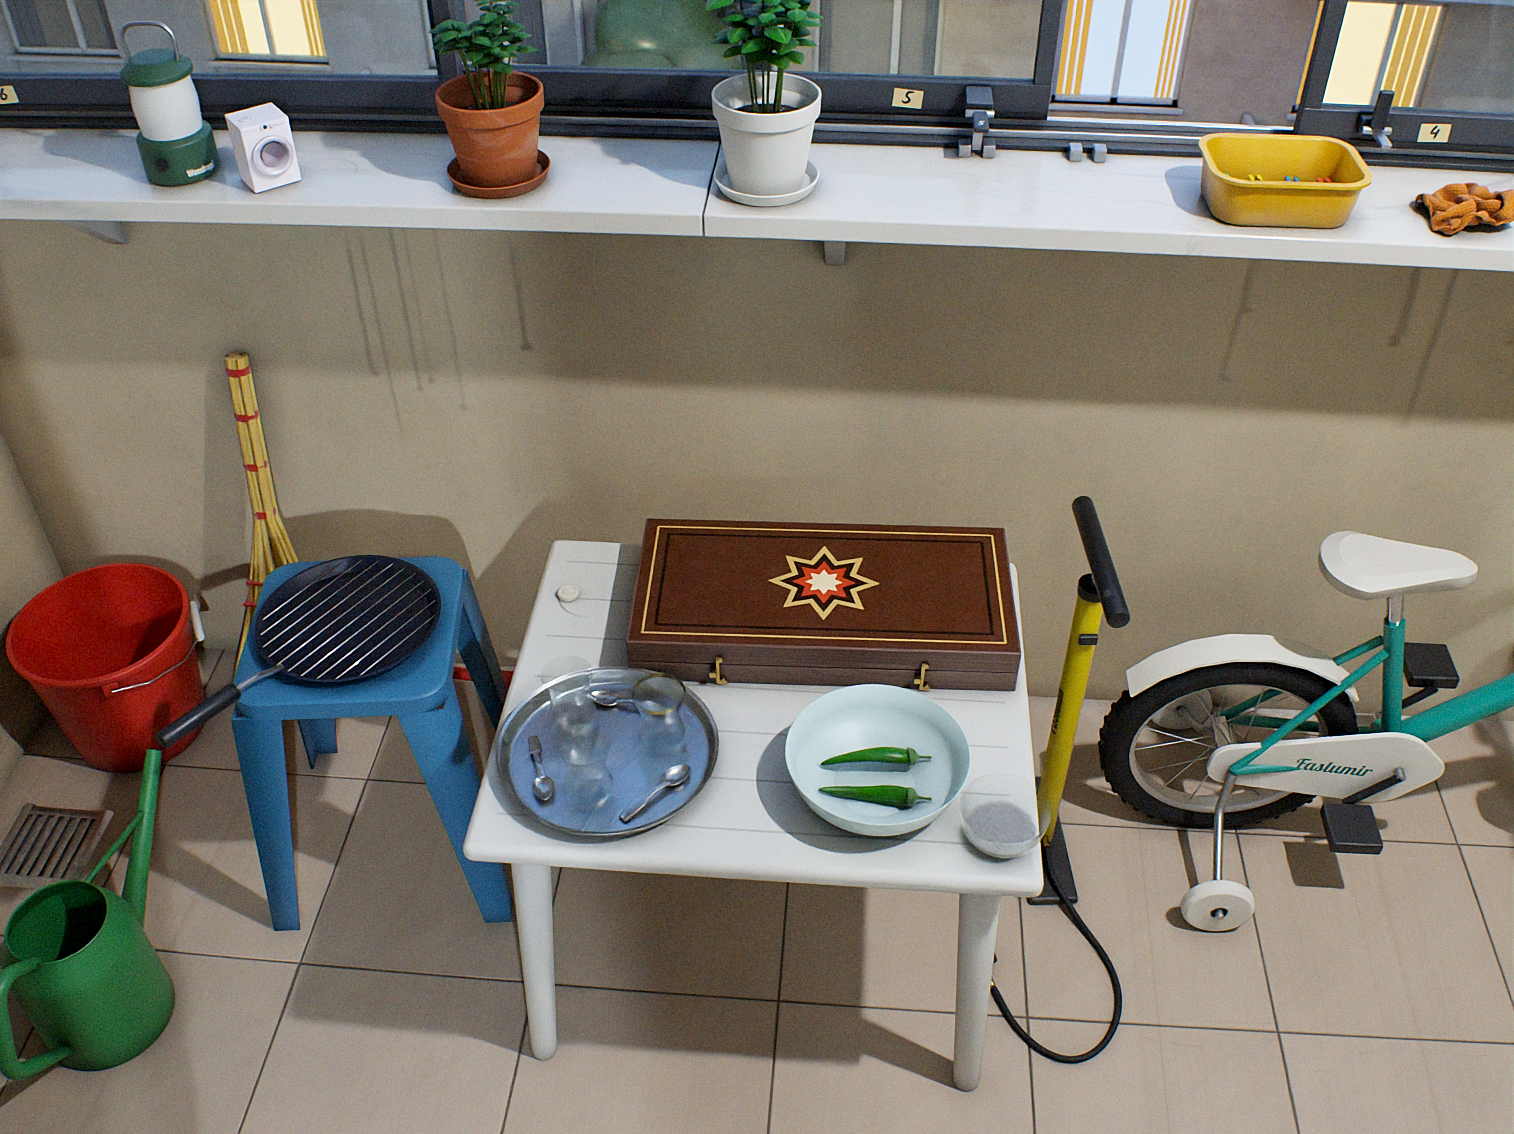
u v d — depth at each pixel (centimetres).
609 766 156.4
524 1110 174.9
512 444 203.7
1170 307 179.7
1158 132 173.3
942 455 198.4
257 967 190.7
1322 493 196.9
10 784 215.5
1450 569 170.6
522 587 222.4
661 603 167.6
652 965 190.9
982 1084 177.1
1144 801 203.9
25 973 164.0
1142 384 187.7
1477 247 152.7
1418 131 165.7
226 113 178.7
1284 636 215.4
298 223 163.6
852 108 174.2
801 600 167.8
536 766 155.0
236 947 193.1
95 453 211.7
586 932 195.0
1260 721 199.1
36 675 200.7
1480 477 192.6
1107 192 162.4
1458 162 167.2
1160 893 199.0
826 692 164.9
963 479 200.9
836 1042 181.9
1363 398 186.0
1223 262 174.8
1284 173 162.4
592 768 156.2
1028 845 145.4
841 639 162.7
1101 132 173.2
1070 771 216.5
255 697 170.6
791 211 159.0
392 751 220.6
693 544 175.8
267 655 173.8
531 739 158.8
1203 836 206.6
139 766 216.4
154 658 204.1
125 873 202.6
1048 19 164.9
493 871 190.0
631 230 160.7
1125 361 185.6
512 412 199.9
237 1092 176.5
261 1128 172.9
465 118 155.2
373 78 173.8
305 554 221.8
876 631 163.6
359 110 175.8
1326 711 188.7
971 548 174.8
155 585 220.7
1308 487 196.4
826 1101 175.6
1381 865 202.1
